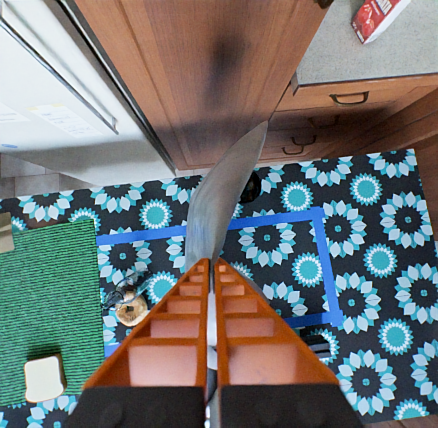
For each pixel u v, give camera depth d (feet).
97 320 1.794
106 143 2.309
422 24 1.645
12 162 4.476
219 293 0.267
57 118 1.738
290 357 0.185
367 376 1.771
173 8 1.057
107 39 1.187
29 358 1.761
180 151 3.059
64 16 1.042
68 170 3.105
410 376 1.773
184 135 2.536
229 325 0.220
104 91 1.470
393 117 2.511
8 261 1.839
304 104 2.085
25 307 1.801
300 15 1.155
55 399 1.744
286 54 1.422
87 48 1.235
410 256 1.870
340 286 1.843
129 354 0.182
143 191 1.918
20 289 1.816
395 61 1.613
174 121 2.206
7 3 0.874
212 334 0.444
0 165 4.471
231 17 1.132
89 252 1.849
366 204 1.915
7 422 1.726
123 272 1.847
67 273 1.831
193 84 1.639
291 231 1.888
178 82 1.600
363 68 1.607
